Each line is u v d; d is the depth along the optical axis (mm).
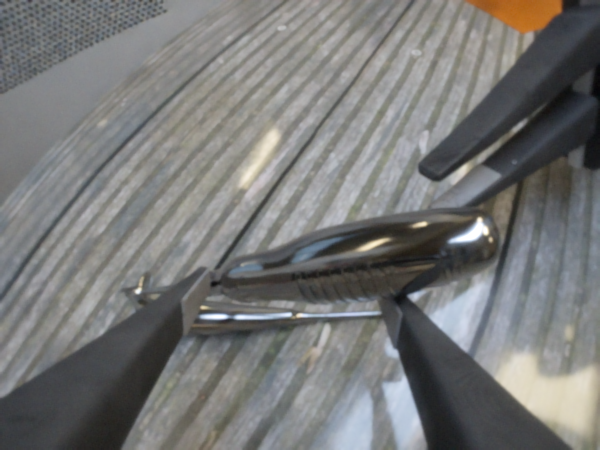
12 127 629
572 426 152
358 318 212
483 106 132
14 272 268
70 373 69
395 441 170
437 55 344
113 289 246
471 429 60
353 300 122
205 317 204
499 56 335
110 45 605
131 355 83
